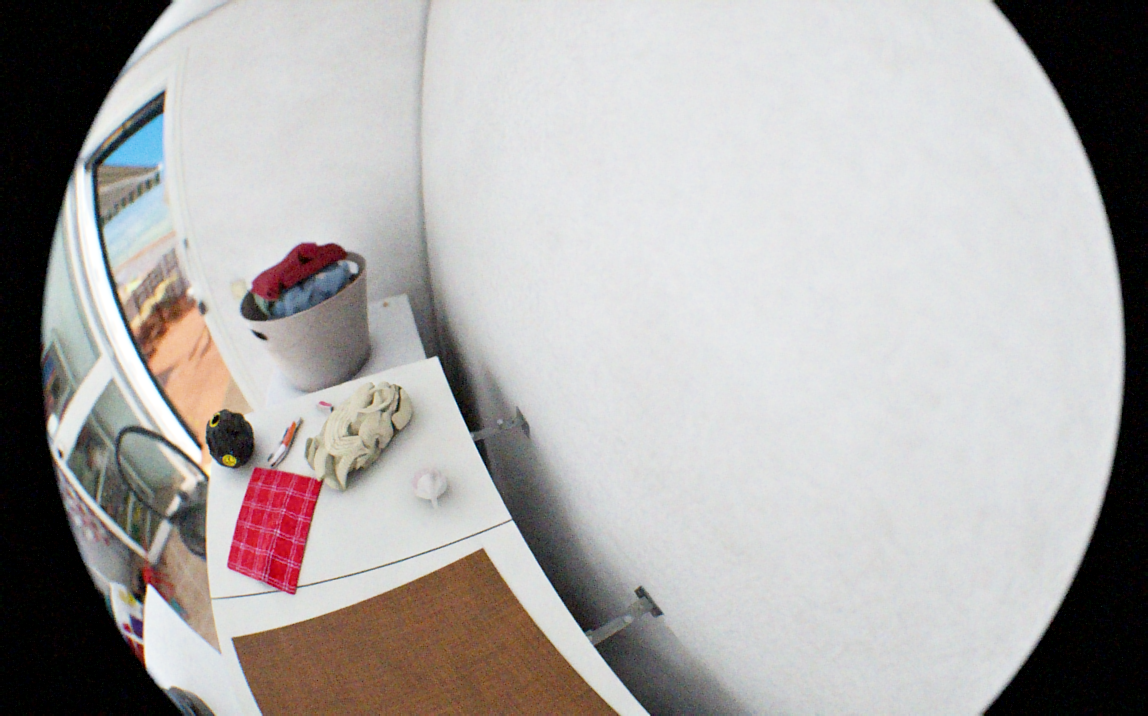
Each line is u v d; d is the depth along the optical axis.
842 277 0.139
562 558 0.794
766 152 0.151
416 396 0.636
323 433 0.460
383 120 0.931
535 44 0.293
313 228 1.012
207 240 0.701
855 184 0.116
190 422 1.282
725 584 0.271
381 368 0.940
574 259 0.358
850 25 0.070
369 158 0.994
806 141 0.128
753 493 0.225
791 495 0.194
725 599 0.274
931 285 0.096
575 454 0.502
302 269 0.682
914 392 0.114
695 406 0.262
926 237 0.092
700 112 0.176
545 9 0.253
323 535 0.373
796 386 0.180
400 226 1.241
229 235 0.769
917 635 0.086
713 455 0.256
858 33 0.069
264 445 0.458
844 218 0.128
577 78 0.259
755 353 0.201
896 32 0.051
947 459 0.096
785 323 0.177
